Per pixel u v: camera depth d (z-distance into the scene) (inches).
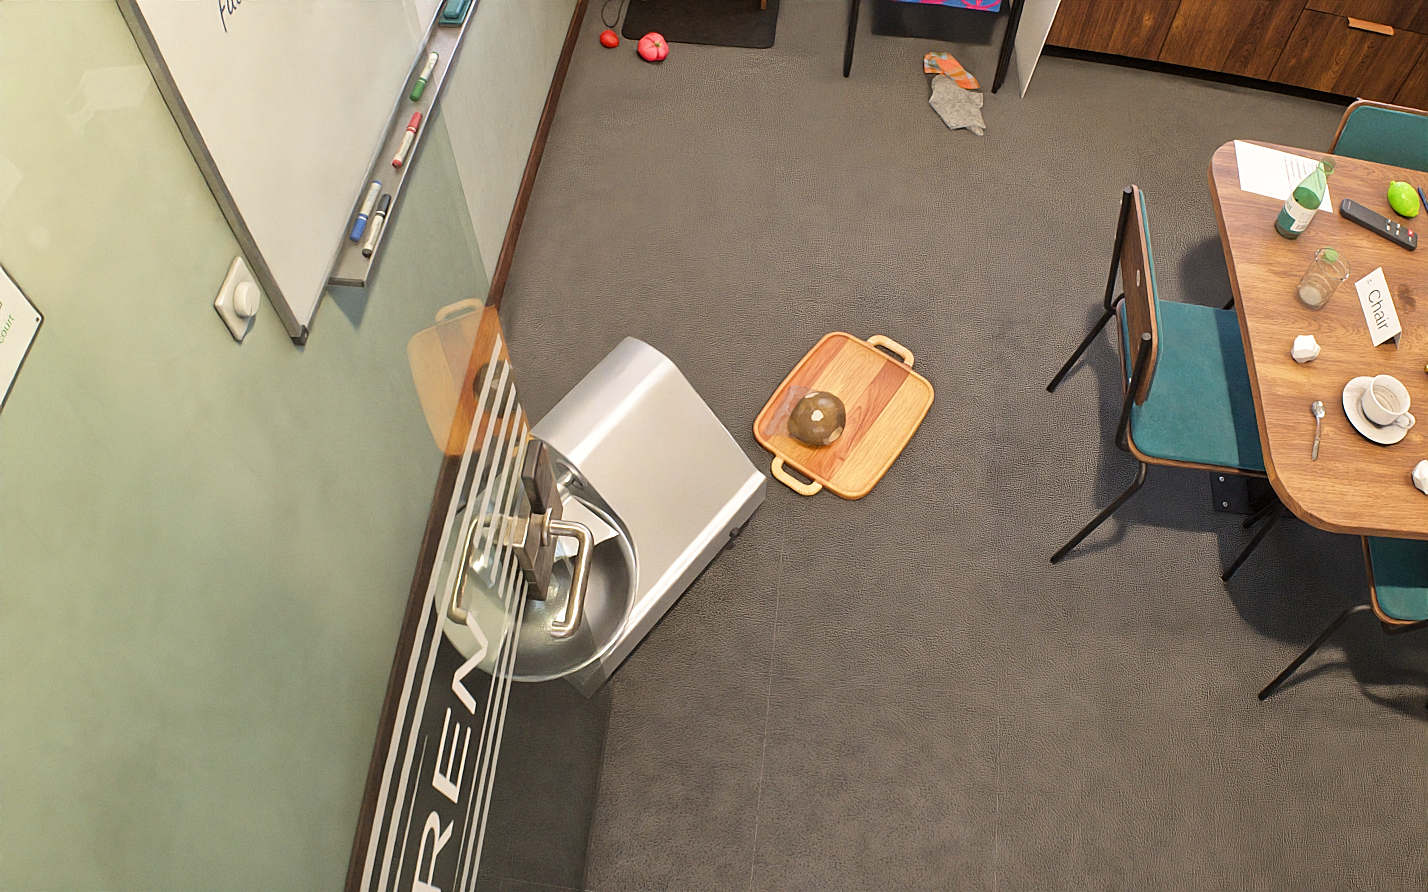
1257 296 70.58
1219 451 76.62
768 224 111.16
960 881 77.49
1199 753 82.25
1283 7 110.73
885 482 95.56
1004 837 79.21
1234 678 85.57
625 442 82.04
